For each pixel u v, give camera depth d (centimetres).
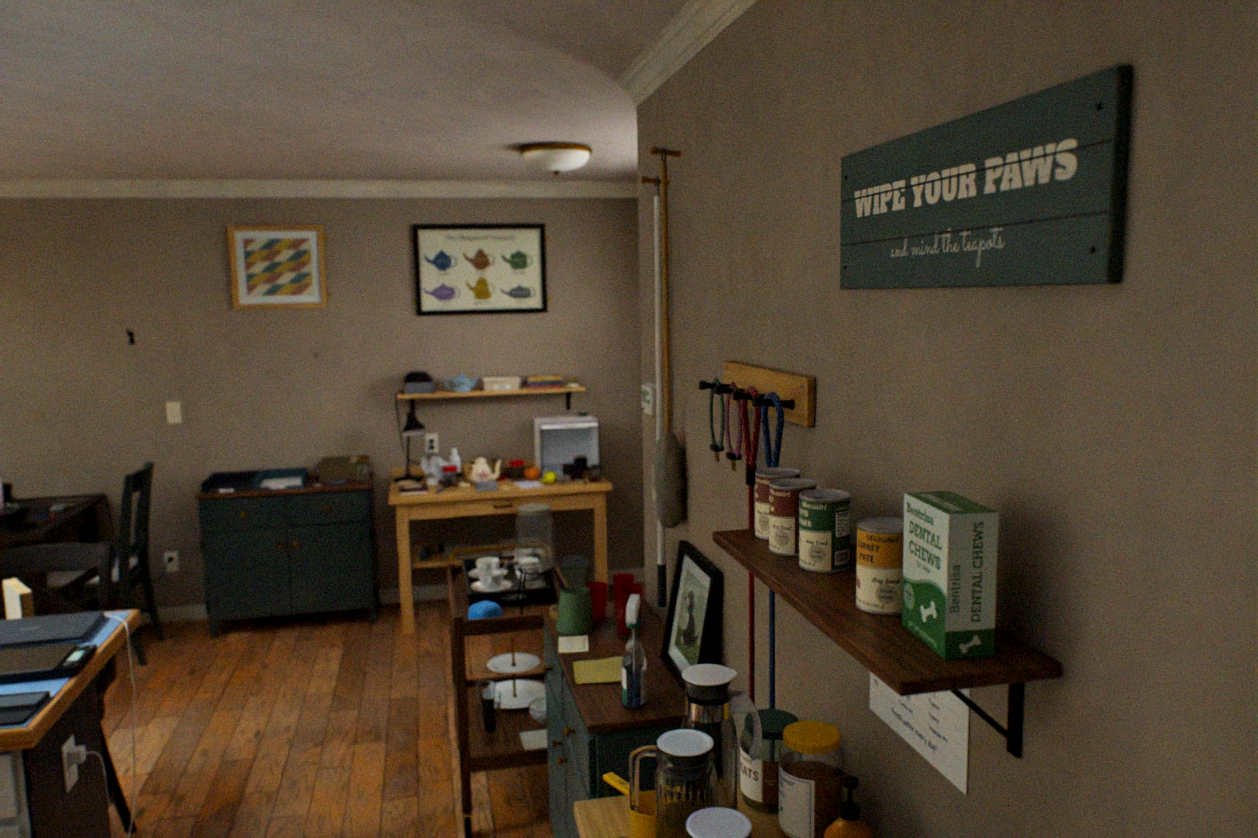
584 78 291.7
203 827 328.7
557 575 359.4
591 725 222.6
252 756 379.3
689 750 134.1
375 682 450.0
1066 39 101.1
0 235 499.2
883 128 141.1
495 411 566.2
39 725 203.4
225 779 361.5
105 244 510.3
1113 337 96.4
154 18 221.1
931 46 127.1
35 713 207.1
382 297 544.0
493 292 555.6
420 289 545.5
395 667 467.9
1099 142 94.6
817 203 165.4
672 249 260.2
